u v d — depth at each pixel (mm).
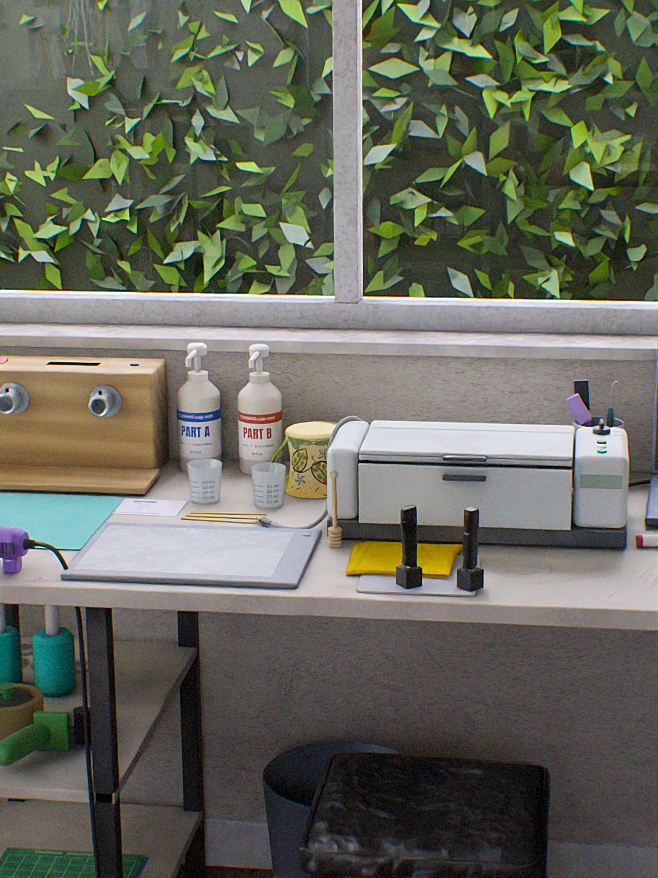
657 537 2546
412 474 2541
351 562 2492
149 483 2825
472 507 2368
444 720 3094
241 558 2492
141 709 2792
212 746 3168
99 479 2841
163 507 2748
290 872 2868
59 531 2634
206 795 3194
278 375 2976
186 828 3057
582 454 2520
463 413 2949
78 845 3002
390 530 2575
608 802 3092
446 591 2377
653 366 2886
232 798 3188
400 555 2504
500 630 3038
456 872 2307
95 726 2497
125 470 2888
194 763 3092
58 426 2902
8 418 2911
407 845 2335
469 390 2938
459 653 3059
